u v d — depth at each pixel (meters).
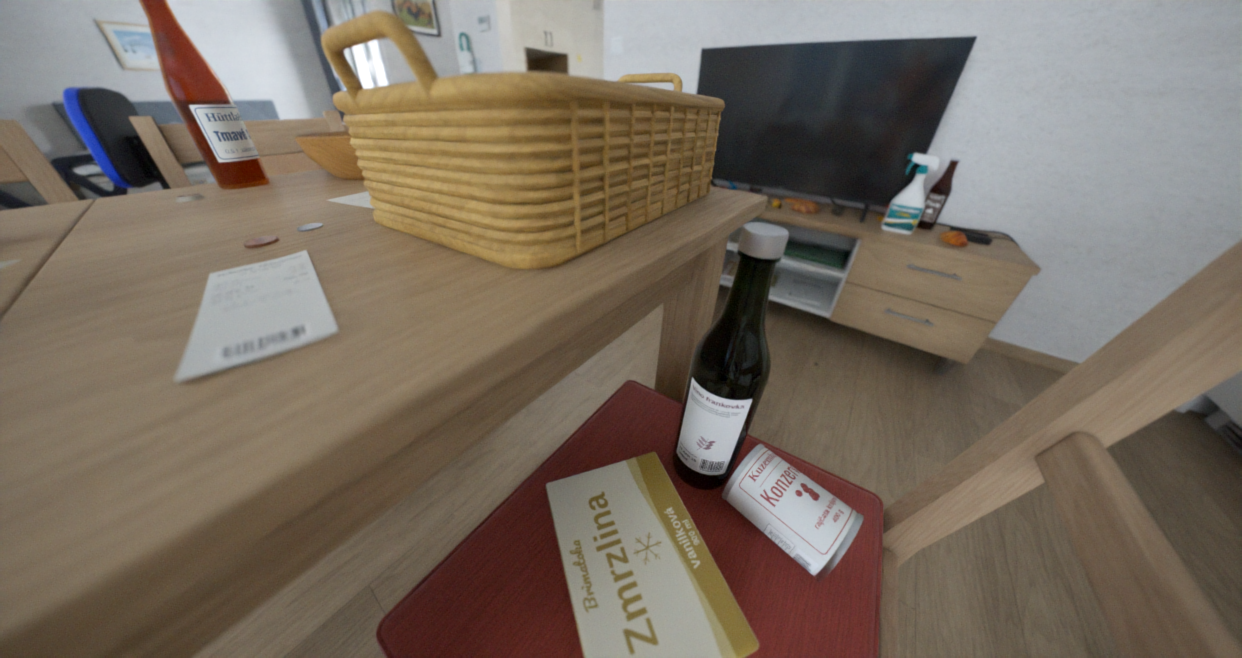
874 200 1.285
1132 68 0.886
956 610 0.620
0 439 0.097
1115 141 0.961
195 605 0.121
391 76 2.349
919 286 1.142
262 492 0.089
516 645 0.259
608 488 0.304
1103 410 0.205
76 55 2.658
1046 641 0.571
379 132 0.230
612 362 1.301
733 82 1.409
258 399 0.116
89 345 0.141
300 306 0.174
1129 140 0.943
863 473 0.892
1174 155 0.901
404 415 0.120
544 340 0.170
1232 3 0.750
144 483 0.087
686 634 0.213
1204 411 1.059
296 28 3.709
